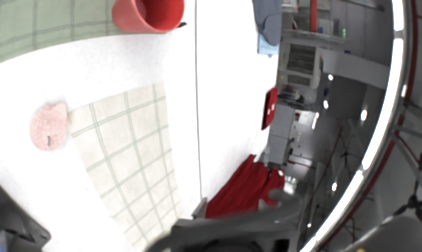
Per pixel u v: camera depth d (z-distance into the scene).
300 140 14.619
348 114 7.829
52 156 0.196
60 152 0.209
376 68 2.698
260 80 1.045
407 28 0.504
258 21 0.757
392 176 3.202
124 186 0.348
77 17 0.169
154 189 0.442
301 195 16.687
